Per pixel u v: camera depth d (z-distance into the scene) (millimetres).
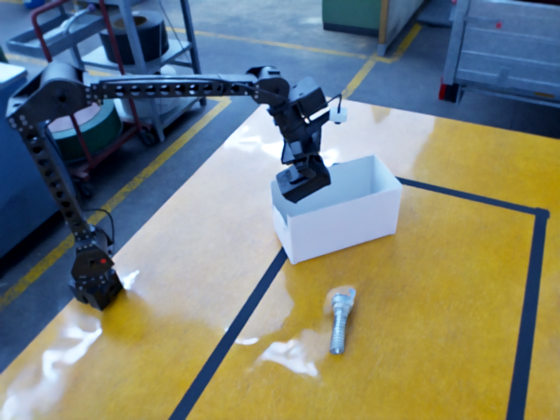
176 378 974
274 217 1241
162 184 2618
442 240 1220
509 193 1340
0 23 4879
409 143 1553
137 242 1282
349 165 1234
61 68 794
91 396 954
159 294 1143
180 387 959
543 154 1467
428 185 1387
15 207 2119
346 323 1022
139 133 2857
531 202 1306
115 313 1108
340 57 3701
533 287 1090
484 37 1902
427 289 1106
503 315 1039
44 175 886
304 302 1100
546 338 989
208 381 965
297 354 1000
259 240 1260
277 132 1649
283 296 1117
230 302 1113
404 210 1313
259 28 4261
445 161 1469
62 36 2160
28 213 2192
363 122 1665
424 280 1126
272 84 912
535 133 2774
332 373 962
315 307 1087
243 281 1158
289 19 4386
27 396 961
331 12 3992
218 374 976
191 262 1215
